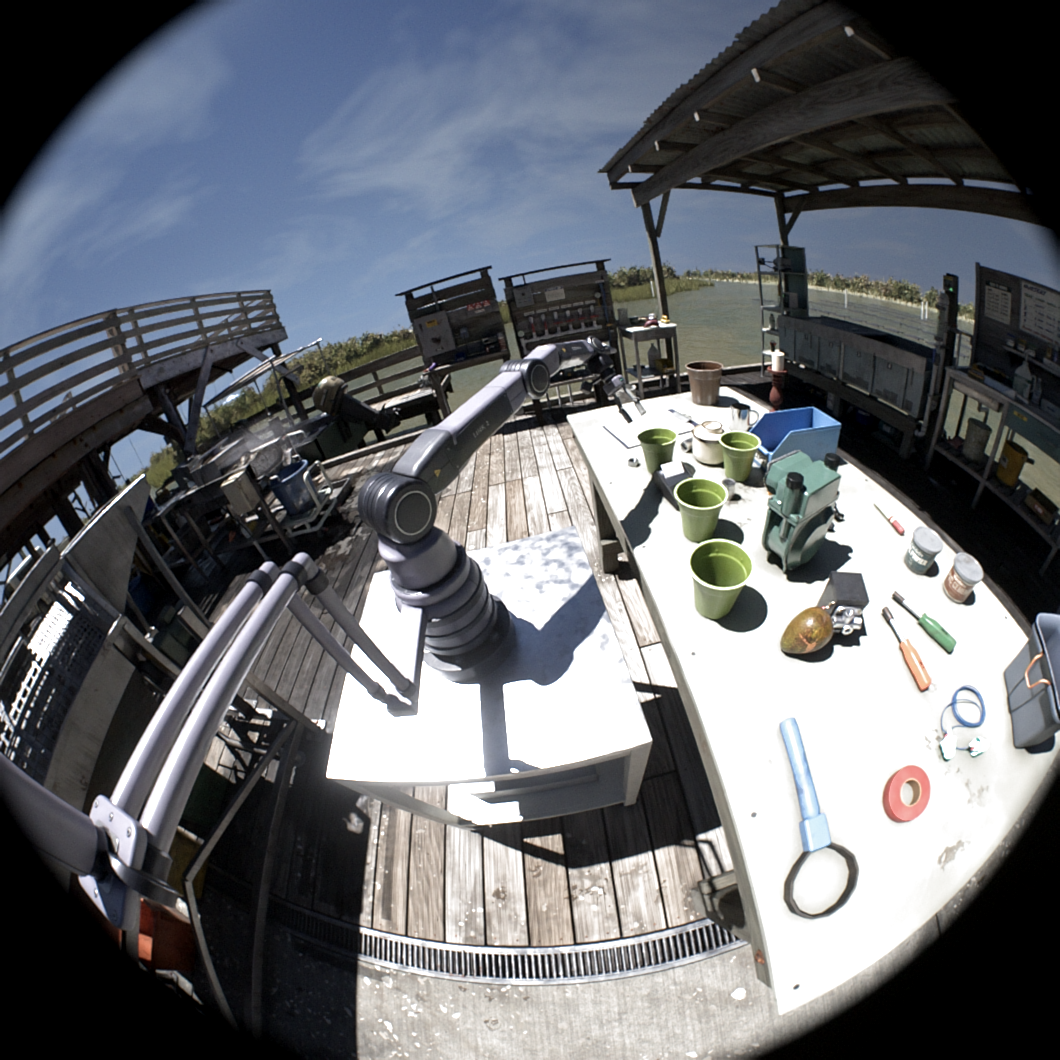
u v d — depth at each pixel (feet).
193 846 1.992
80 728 0.998
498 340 11.462
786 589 1.798
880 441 6.867
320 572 0.915
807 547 1.706
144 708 2.245
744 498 2.606
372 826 3.061
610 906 1.955
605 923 1.791
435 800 3.371
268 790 3.404
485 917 2.050
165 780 0.236
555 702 1.783
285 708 3.870
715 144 4.437
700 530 2.266
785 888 0.546
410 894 2.272
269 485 8.318
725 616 1.810
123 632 2.140
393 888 2.328
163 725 0.347
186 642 2.851
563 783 2.665
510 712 1.786
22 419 2.896
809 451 2.586
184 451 12.685
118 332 6.789
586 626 2.175
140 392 8.379
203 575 8.851
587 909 1.977
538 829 2.909
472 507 8.966
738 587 1.548
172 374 11.399
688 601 1.983
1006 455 2.629
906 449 5.802
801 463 1.706
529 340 12.044
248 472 7.968
